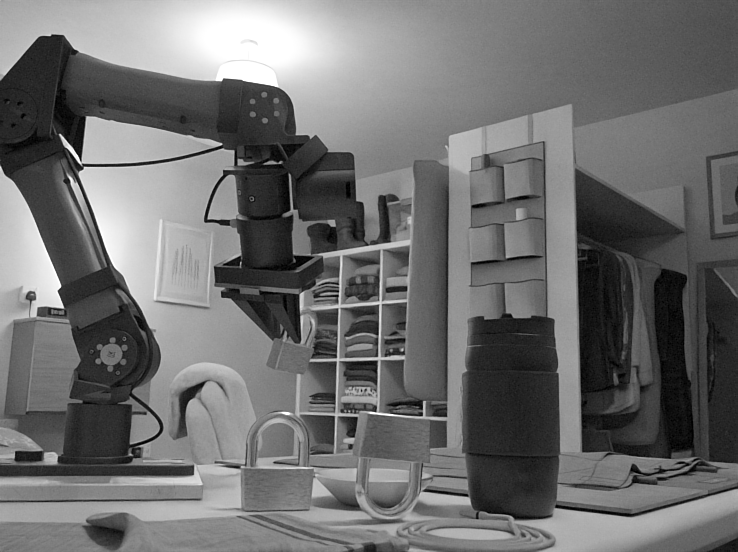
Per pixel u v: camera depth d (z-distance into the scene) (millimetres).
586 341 3125
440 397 3098
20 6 3137
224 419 1963
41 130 719
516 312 2789
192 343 4560
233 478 815
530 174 2842
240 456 1958
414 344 3004
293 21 3204
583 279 3104
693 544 618
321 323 5100
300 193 736
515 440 579
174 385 2003
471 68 3610
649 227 3702
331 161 746
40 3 3109
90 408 689
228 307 4803
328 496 683
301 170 732
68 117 805
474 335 617
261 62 3603
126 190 4305
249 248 757
